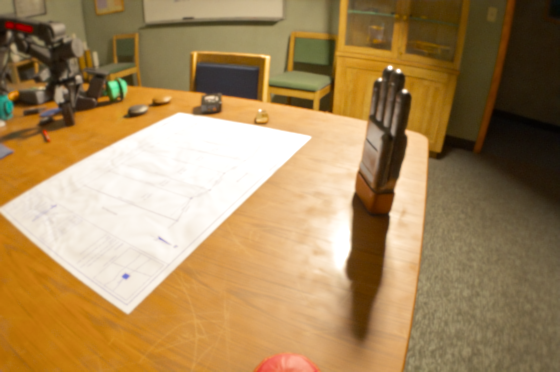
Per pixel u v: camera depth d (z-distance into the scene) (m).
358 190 0.569
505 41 2.033
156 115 0.964
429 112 2.225
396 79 0.424
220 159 0.699
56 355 0.285
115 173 0.640
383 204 0.516
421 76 2.121
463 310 1.189
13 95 1.258
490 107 2.338
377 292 0.391
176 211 0.531
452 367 0.972
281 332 0.341
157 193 0.577
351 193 0.591
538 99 3.244
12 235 0.450
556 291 1.220
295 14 2.648
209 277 0.409
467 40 2.175
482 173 2.245
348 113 2.503
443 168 2.290
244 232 0.491
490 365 0.956
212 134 0.821
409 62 2.103
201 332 0.336
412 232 0.495
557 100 3.126
